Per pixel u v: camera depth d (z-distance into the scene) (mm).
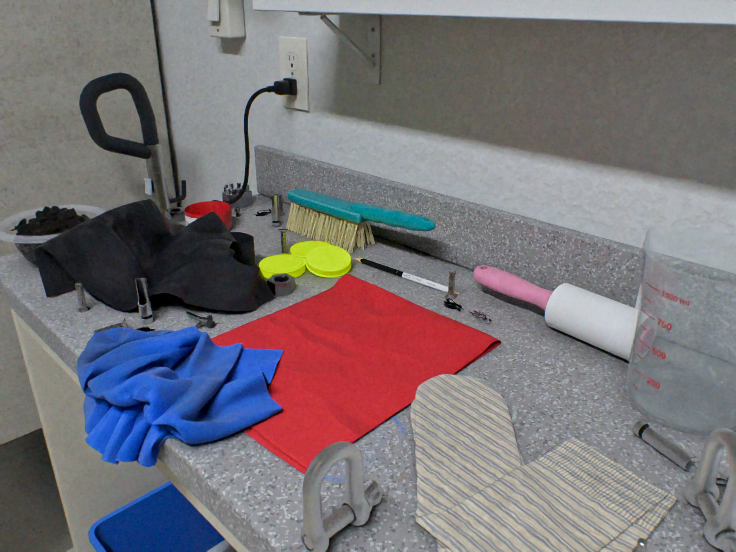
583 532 425
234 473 484
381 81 904
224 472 485
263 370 602
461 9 589
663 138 644
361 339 665
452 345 652
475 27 766
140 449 536
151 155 1181
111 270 759
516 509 439
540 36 709
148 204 856
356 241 940
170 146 1432
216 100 1236
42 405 973
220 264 736
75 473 1049
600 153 698
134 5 1248
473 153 823
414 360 627
